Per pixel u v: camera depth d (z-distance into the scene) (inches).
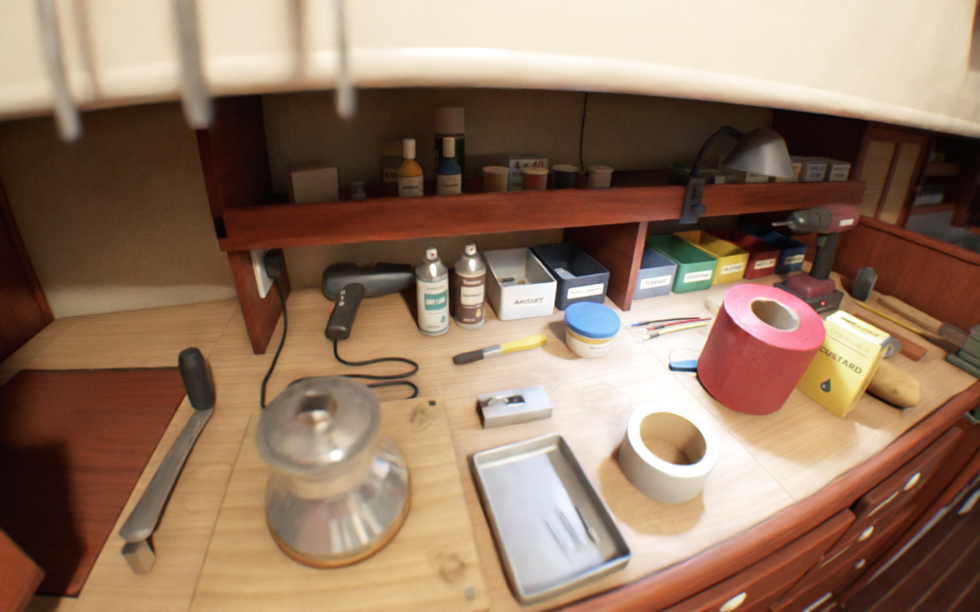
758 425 15.80
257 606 8.87
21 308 20.63
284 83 8.15
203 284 26.85
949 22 10.66
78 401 16.28
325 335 23.84
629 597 9.37
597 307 23.22
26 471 11.94
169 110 22.27
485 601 9.48
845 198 27.35
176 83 7.47
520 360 21.76
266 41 7.56
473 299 23.99
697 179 22.43
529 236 34.80
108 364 19.34
